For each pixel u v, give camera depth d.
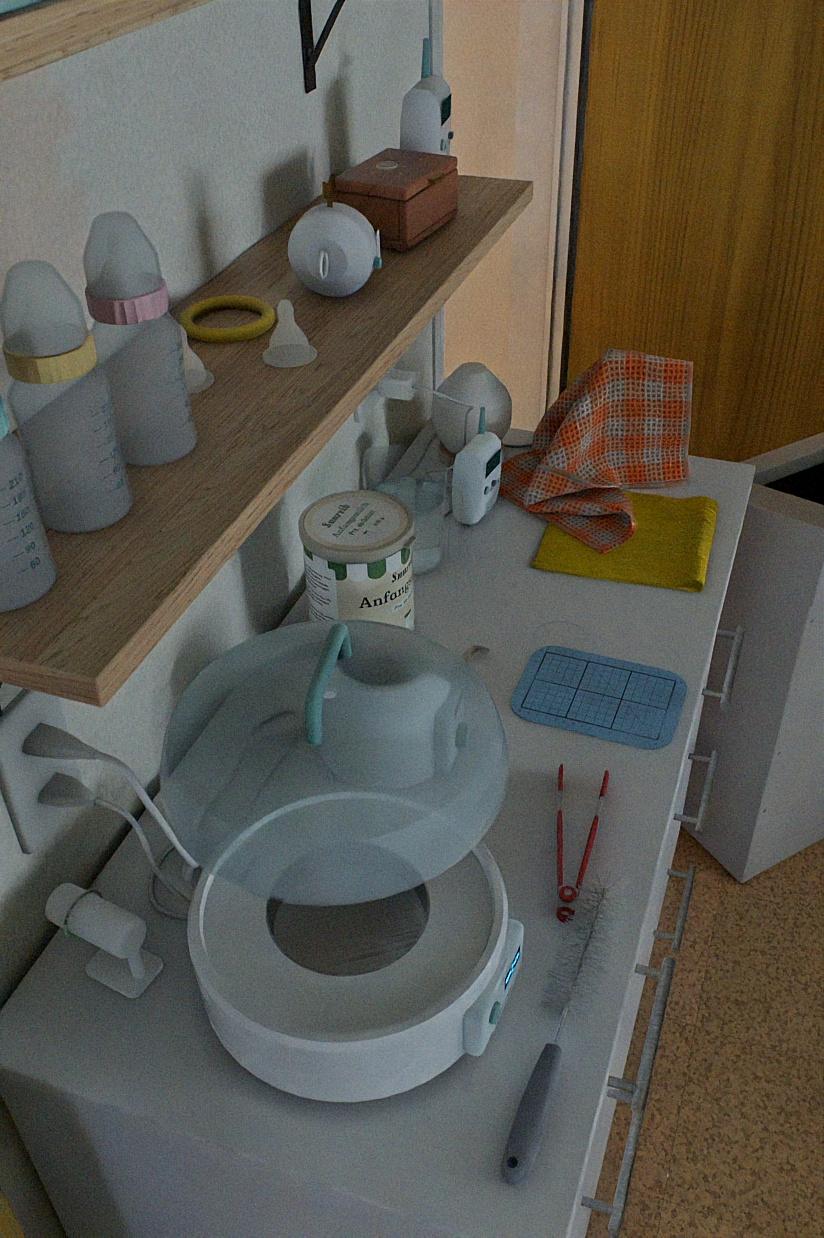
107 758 0.923
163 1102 0.892
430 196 1.134
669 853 1.776
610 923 0.983
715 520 1.521
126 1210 1.052
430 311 1.042
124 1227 1.081
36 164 0.823
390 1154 0.855
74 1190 1.069
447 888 0.942
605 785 1.118
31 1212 1.117
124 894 1.053
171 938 1.014
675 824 1.775
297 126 1.198
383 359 0.950
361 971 0.912
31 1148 1.042
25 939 1.010
